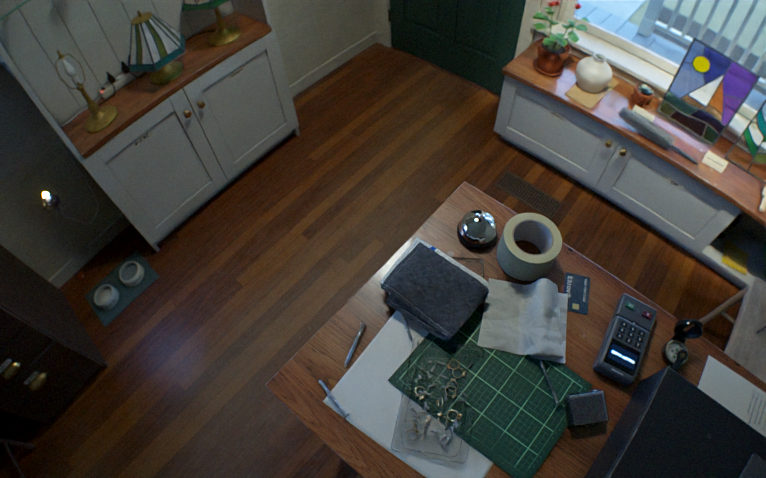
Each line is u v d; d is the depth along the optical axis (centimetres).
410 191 212.2
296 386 74.1
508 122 211.3
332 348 77.8
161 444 150.5
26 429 150.0
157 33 138.9
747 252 176.5
